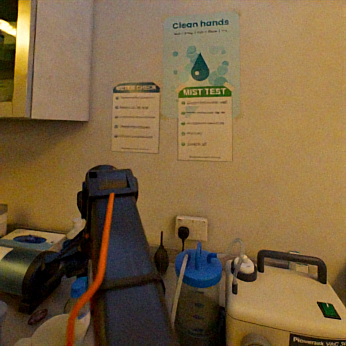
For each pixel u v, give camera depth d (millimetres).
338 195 698
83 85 852
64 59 737
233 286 442
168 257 722
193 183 796
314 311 401
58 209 905
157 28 854
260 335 388
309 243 708
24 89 588
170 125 824
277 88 753
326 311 397
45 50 650
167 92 831
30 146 949
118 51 884
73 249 356
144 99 849
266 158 749
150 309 151
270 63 761
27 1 600
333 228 696
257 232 742
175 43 835
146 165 836
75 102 803
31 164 944
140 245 197
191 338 441
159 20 854
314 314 394
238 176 765
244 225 752
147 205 827
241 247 751
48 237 829
